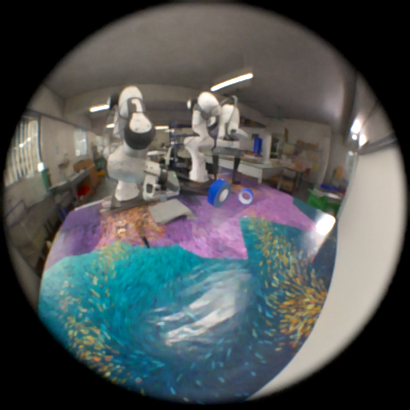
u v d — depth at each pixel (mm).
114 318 174
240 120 6623
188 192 412
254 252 443
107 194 2744
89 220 554
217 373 78
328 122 2671
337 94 838
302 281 288
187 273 364
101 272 299
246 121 6294
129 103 275
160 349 133
